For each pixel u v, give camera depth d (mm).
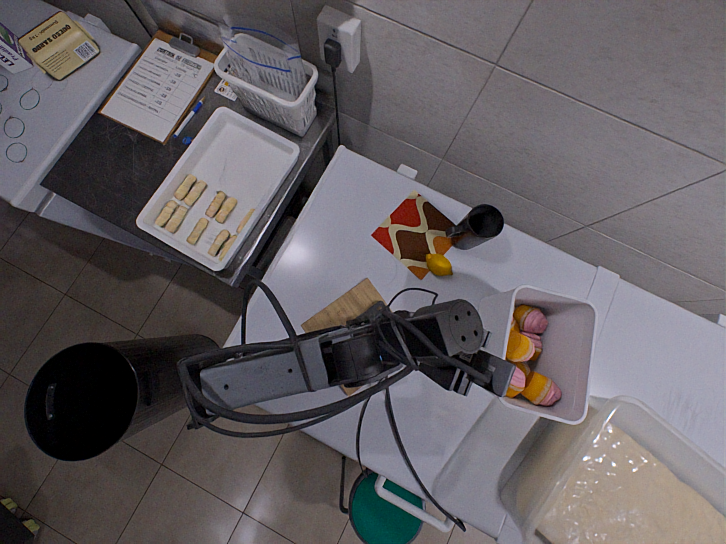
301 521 1354
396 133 746
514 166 656
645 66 384
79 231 1589
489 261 650
